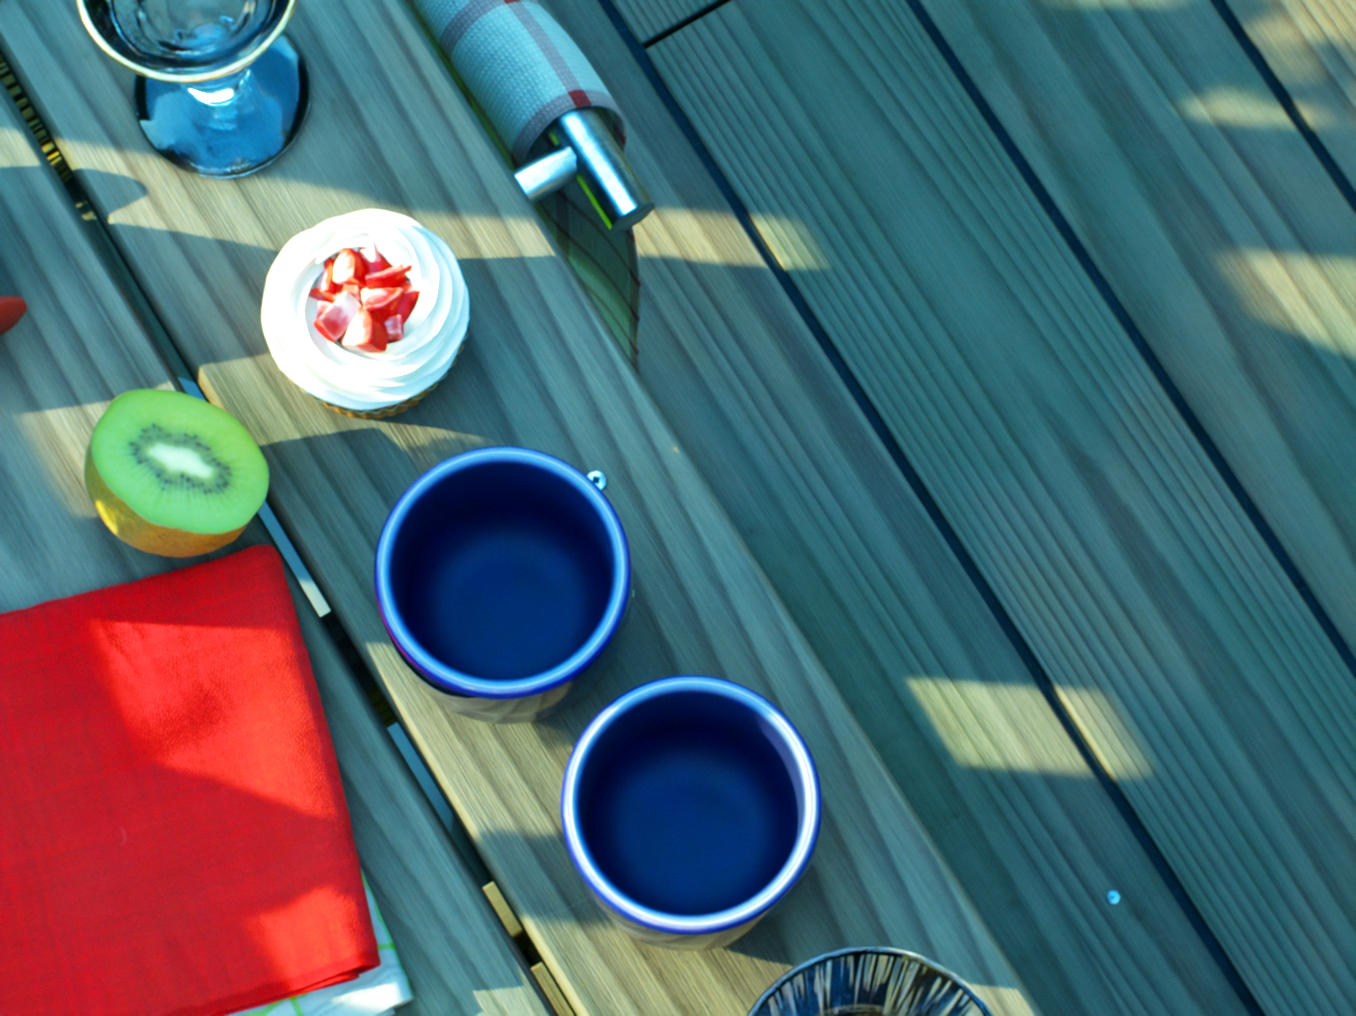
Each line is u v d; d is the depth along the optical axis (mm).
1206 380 2111
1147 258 2129
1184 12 2167
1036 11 2166
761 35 2159
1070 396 2106
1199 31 2164
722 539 1236
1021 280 2123
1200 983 2024
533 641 1218
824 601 2075
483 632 1219
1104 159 2143
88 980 1187
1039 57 2159
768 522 2086
